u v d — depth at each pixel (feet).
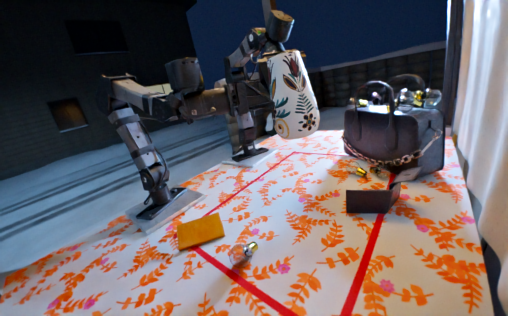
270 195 2.061
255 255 1.347
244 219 1.758
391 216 1.426
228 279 1.204
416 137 1.618
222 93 1.428
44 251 5.391
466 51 2.161
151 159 2.009
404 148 1.749
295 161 2.796
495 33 1.113
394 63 13.462
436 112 1.636
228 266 1.300
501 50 1.069
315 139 3.592
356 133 2.323
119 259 1.547
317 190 1.973
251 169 2.834
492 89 1.181
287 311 0.959
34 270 1.569
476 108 1.674
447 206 1.387
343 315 0.889
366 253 1.181
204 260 1.388
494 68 1.147
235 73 2.748
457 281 0.900
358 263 1.130
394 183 1.469
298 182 2.205
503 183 0.929
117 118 1.836
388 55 13.504
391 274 1.022
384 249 1.179
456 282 0.897
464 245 1.068
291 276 1.143
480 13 1.493
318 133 3.931
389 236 1.262
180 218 1.970
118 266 1.472
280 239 1.444
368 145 2.198
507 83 1.032
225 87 1.427
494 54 1.138
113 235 1.893
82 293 1.271
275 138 4.206
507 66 1.027
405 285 0.950
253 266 1.263
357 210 1.525
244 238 1.528
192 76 1.331
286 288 1.078
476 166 1.394
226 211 1.935
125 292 1.233
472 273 0.913
